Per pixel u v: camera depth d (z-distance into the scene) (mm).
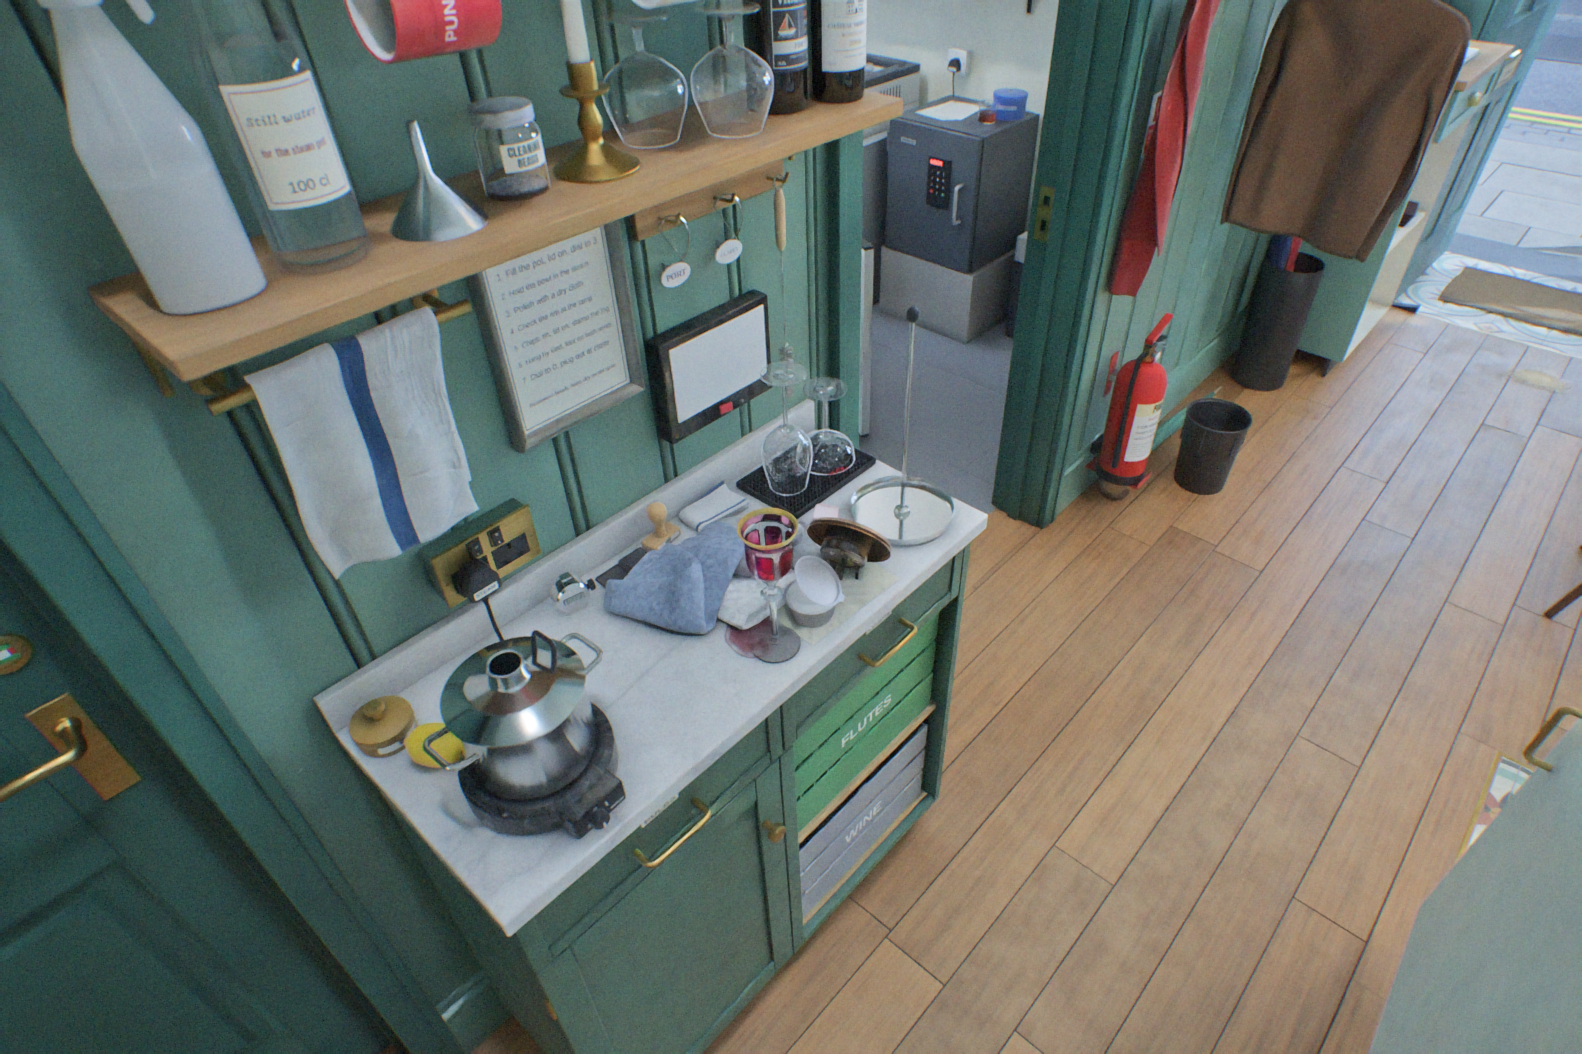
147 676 945
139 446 867
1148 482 3022
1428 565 2696
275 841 1157
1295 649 2448
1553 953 1024
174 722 988
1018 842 2023
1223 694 2335
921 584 1458
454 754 1098
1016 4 3321
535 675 996
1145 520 2871
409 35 698
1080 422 2751
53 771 977
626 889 1166
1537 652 2428
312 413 905
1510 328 3814
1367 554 2736
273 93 701
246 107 699
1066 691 2349
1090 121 2089
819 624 1287
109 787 1089
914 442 3213
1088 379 2650
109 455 851
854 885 1838
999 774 2160
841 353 1623
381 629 1168
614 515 1396
